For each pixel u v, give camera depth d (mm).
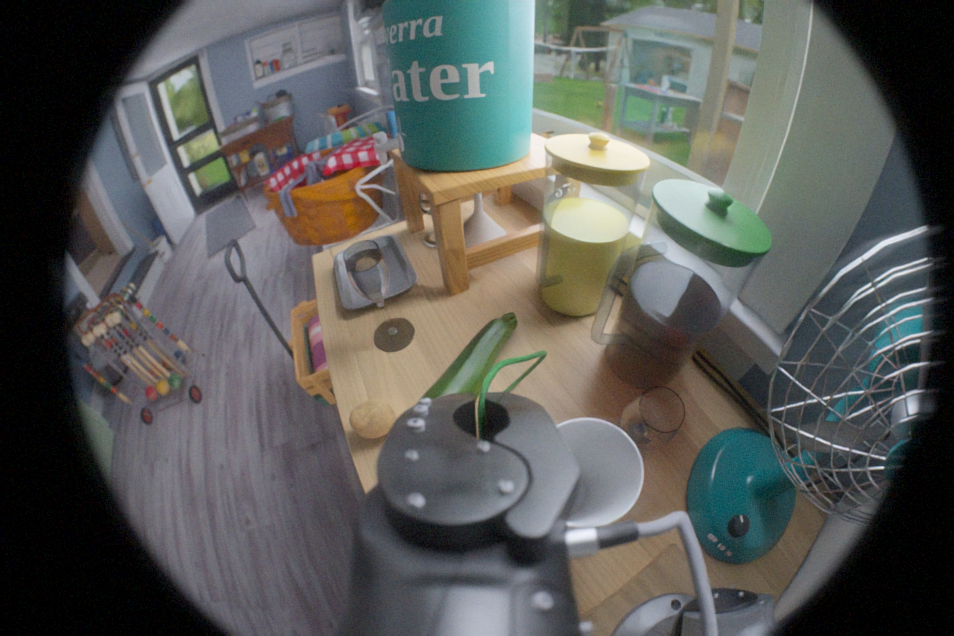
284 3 1339
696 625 84
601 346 392
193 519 614
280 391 1120
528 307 442
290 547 670
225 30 1336
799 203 196
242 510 720
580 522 181
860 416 169
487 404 150
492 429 147
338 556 685
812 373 236
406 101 311
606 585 191
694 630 82
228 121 2276
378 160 980
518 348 393
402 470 79
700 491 232
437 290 469
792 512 179
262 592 507
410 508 62
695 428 300
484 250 442
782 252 233
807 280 213
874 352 105
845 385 191
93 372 522
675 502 243
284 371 1195
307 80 2557
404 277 487
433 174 365
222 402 1040
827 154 148
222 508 699
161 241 1845
